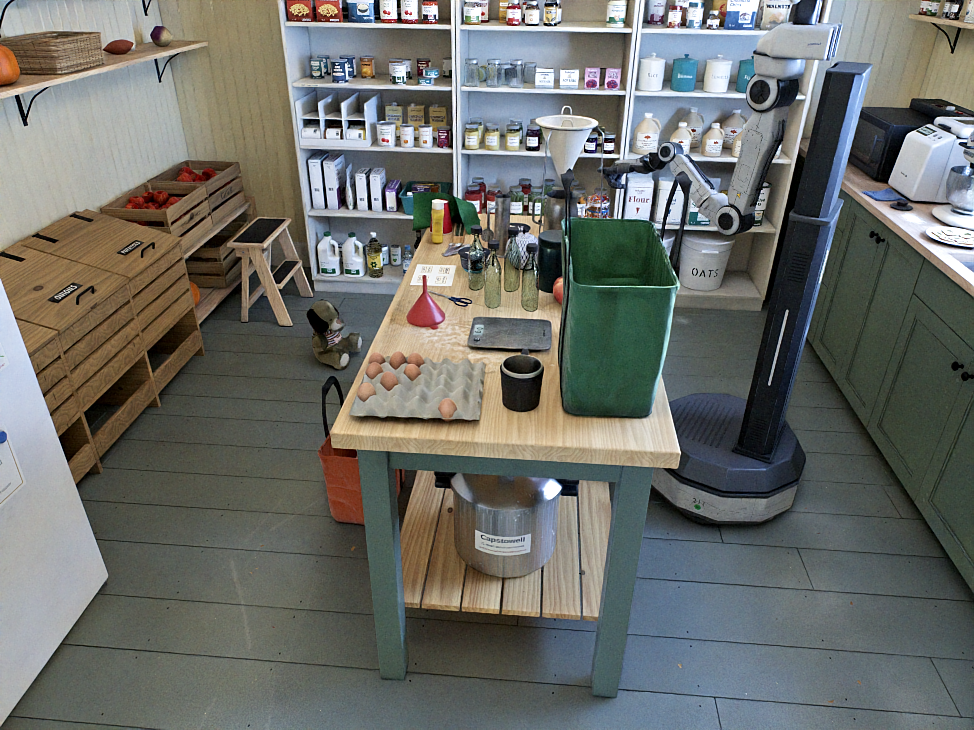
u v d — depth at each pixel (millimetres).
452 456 1599
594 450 1484
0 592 1800
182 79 4106
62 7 3151
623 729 1884
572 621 2188
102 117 3474
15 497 1836
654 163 2474
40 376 2411
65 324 2505
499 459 1592
